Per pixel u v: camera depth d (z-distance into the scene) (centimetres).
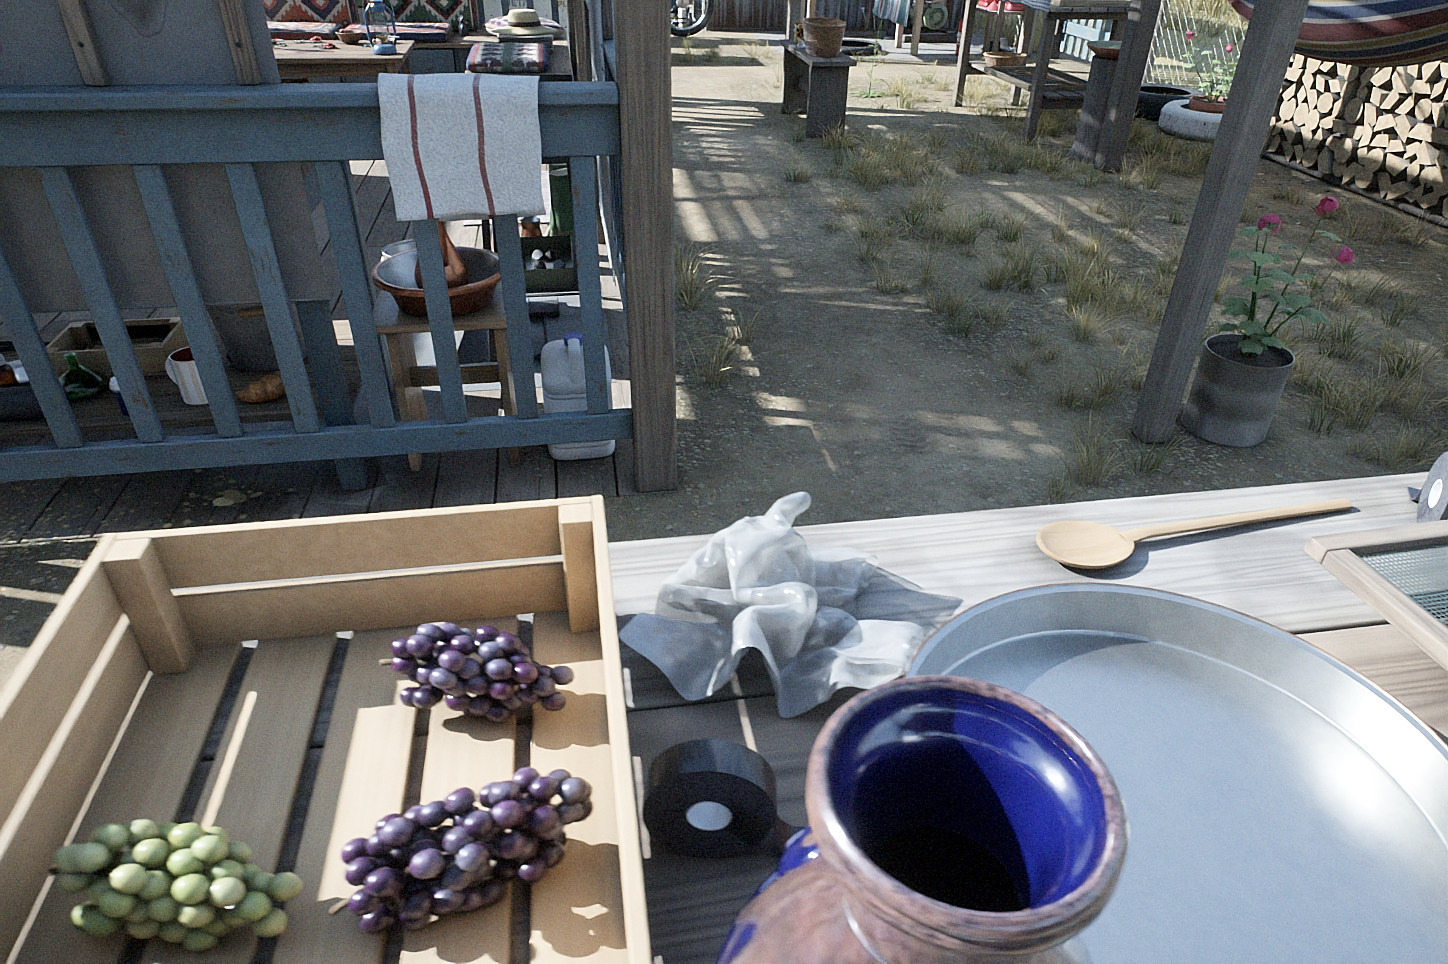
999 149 540.1
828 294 343.1
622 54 174.5
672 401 216.1
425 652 65.4
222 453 207.0
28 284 186.7
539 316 316.8
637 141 183.4
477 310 220.1
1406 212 449.8
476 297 215.7
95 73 167.1
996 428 261.0
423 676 65.7
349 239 187.7
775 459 244.2
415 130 174.8
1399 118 443.6
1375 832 62.8
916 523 92.2
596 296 203.4
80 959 52.8
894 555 87.7
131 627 68.5
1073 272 367.9
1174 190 474.5
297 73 482.5
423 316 215.2
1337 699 70.2
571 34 627.7
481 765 64.9
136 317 310.3
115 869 53.4
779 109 620.5
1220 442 255.7
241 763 64.6
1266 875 59.9
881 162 497.3
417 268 216.4
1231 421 251.8
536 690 65.8
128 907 50.3
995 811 36.8
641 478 226.0
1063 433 259.5
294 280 195.5
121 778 63.3
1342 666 69.6
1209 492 98.3
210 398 200.4
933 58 819.1
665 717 70.2
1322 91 487.5
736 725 69.7
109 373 224.9
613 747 52.4
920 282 355.7
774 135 556.5
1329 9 318.9
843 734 34.6
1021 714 35.8
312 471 233.5
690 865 59.7
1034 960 34.2
